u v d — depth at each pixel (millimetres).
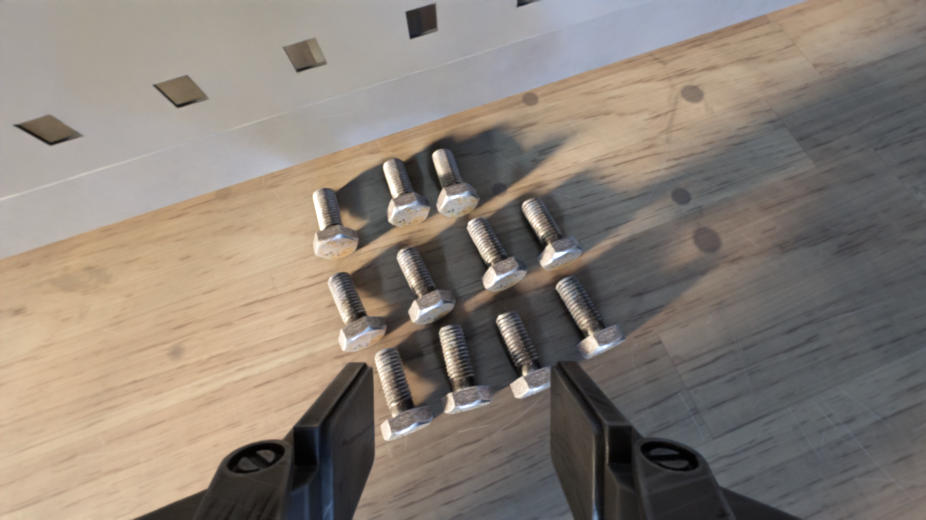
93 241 173
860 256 164
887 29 204
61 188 129
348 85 132
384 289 163
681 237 168
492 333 157
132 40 96
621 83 196
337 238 153
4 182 119
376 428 146
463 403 132
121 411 150
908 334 154
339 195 178
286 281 165
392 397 139
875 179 176
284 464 67
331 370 153
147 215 177
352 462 91
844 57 198
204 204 178
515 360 145
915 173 176
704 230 169
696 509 55
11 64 91
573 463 91
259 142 142
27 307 164
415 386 151
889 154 180
